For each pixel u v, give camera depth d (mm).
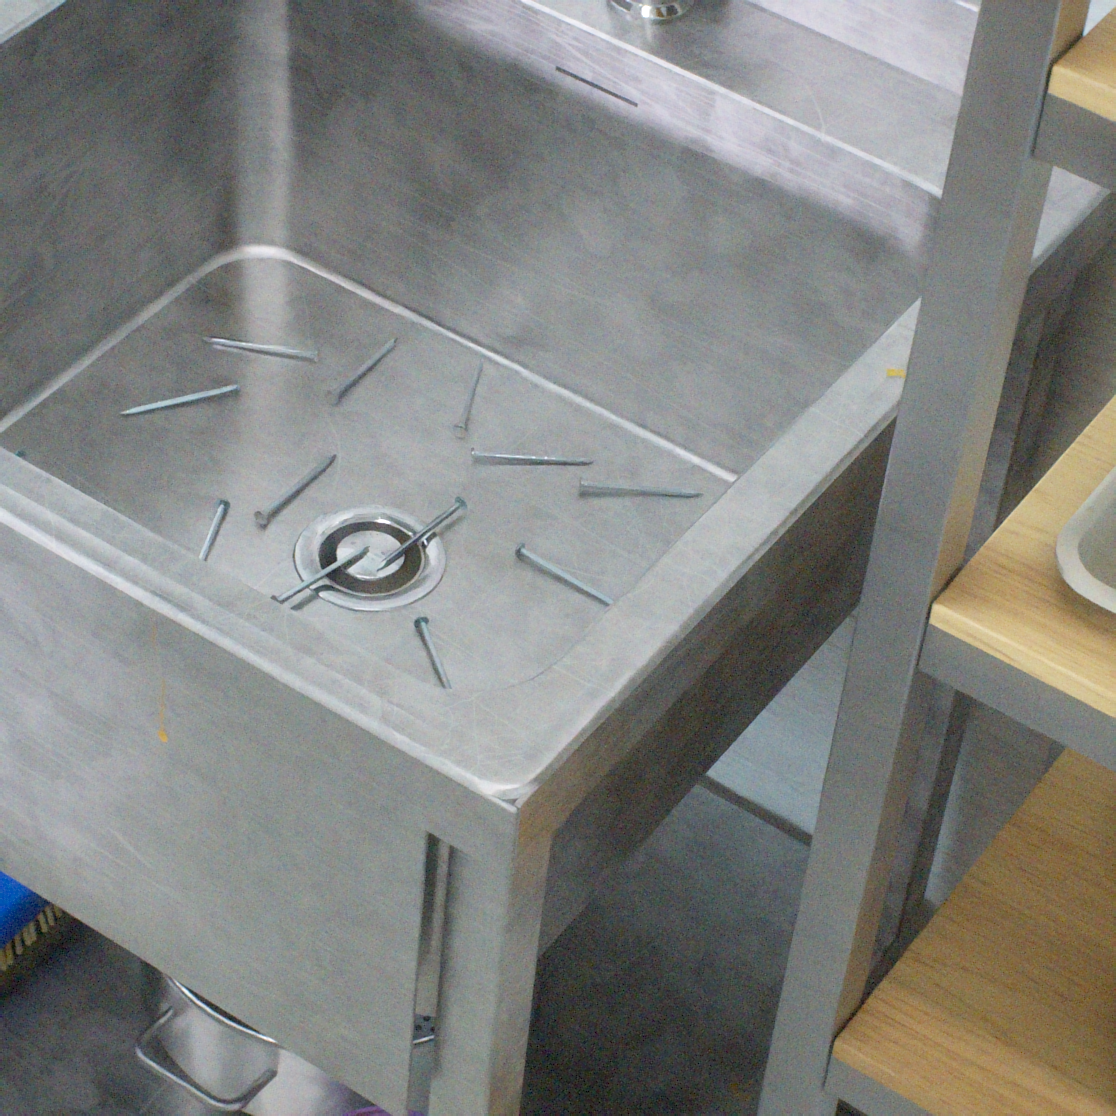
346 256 2056
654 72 1827
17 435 1936
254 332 2023
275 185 2052
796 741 2246
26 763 1634
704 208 1859
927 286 1390
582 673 1464
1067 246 1744
